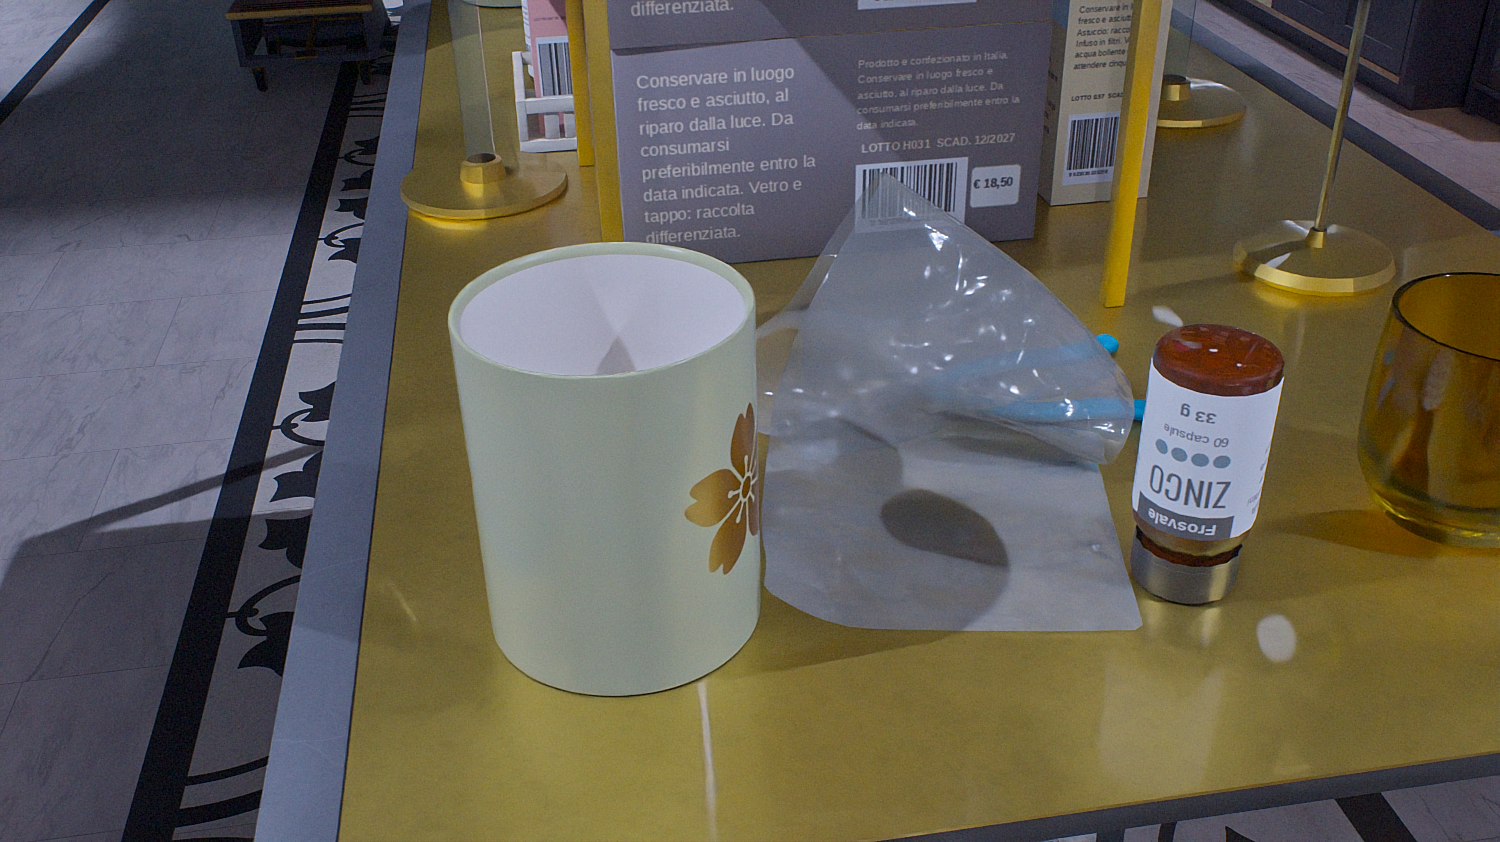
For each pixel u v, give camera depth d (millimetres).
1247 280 737
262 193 3752
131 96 4487
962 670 480
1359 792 444
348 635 502
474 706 469
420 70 1079
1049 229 799
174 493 2520
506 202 831
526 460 430
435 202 833
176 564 2337
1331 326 691
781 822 423
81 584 2295
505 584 467
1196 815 437
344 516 566
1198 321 698
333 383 2855
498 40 1146
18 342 3036
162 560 2347
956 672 480
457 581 528
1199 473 476
